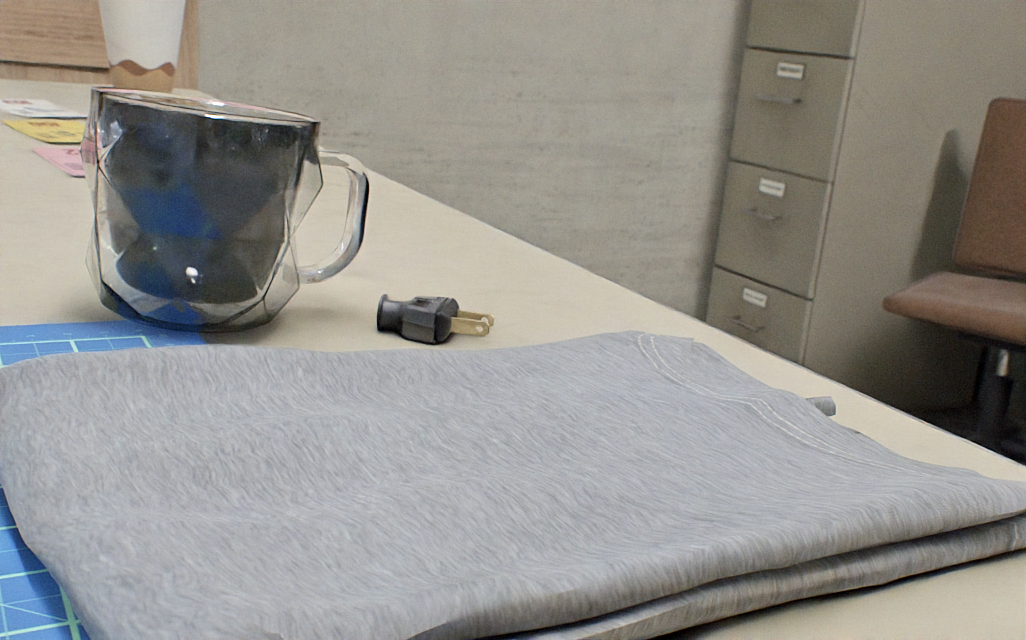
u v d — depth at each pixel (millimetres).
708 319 3366
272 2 2589
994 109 2919
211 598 233
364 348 476
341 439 342
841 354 3120
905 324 3203
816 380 485
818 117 2948
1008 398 2773
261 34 2596
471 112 2889
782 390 423
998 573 329
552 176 3050
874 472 366
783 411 409
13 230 620
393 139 2810
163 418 350
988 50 3058
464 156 2912
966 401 3410
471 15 2819
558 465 347
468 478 323
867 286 3095
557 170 3052
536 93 2960
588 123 3058
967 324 2582
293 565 270
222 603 229
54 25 2174
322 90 2695
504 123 2940
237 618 223
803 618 294
